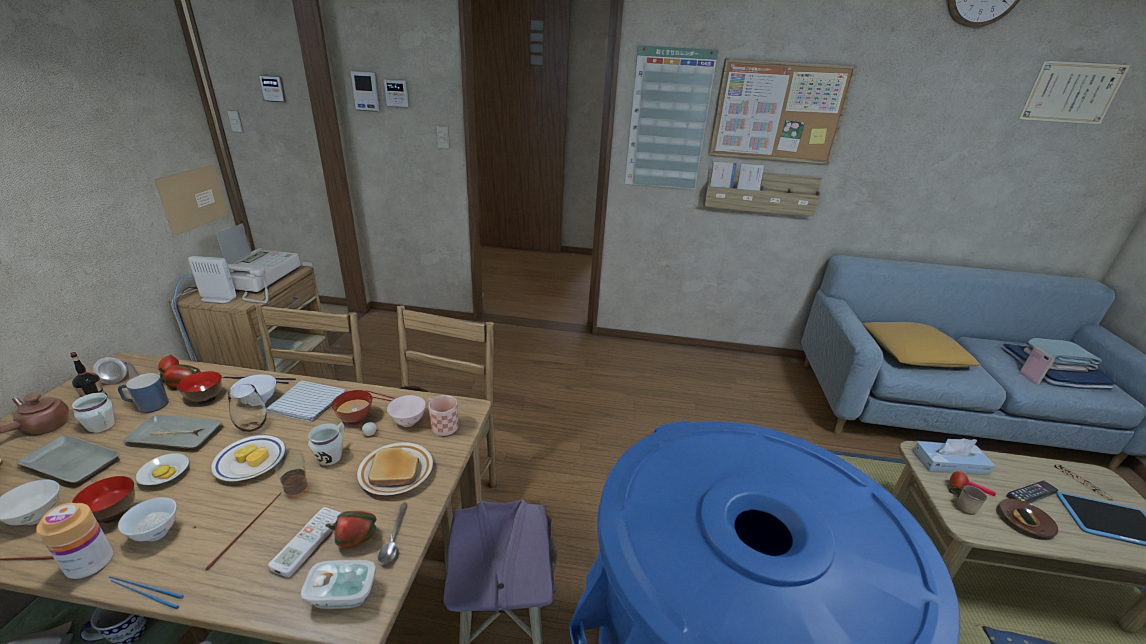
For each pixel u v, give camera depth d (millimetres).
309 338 2510
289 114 3081
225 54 2970
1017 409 2398
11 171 1484
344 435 1488
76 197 1663
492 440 2125
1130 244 2698
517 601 1306
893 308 2855
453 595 1311
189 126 2043
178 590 1060
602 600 1100
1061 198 2679
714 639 868
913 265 2819
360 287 3492
